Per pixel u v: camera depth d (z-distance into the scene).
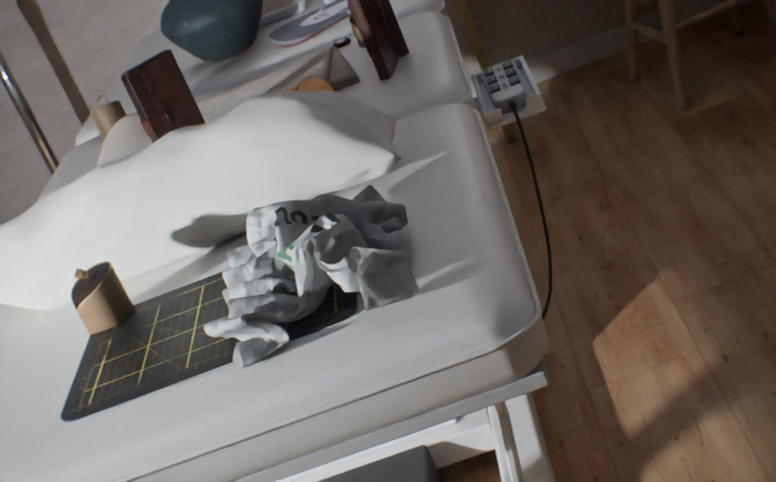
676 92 2.917
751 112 2.774
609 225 2.537
